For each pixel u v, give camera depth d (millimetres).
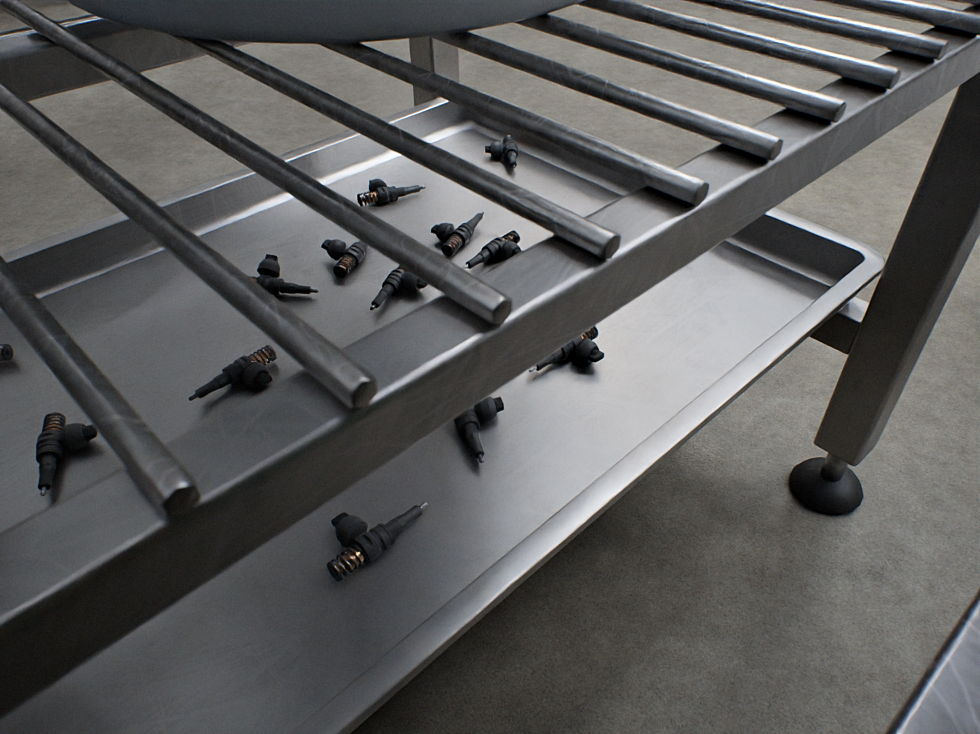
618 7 259
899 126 971
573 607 461
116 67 216
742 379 357
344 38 225
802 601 463
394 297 454
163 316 442
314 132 983
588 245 148
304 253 492
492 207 534
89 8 245
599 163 176
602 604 463
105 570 98
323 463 117
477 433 357
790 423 577
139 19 234
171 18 228
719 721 410
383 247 147
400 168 581
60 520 103
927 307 400
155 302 453
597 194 547
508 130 611
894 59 228
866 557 487
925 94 231
